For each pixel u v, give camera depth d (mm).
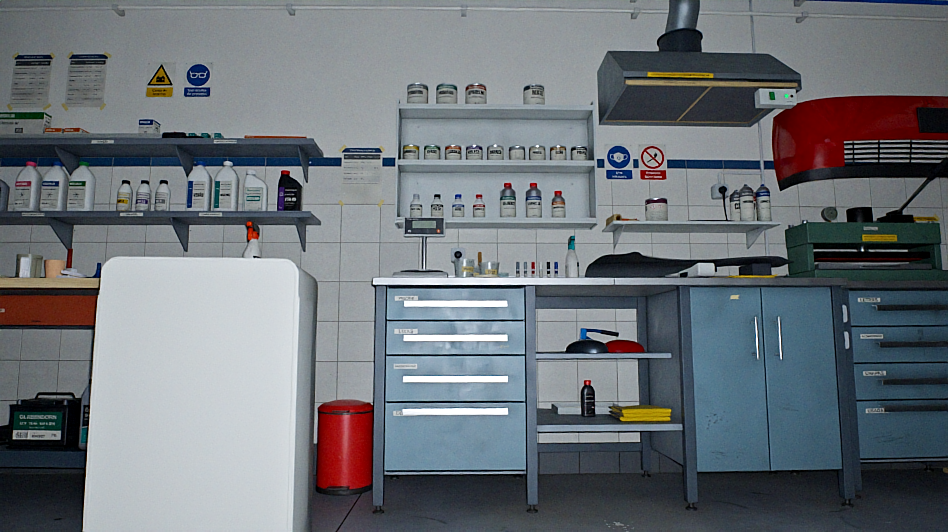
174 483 1550
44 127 3040
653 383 2860
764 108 2983
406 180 3115
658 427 2360
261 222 2997
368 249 3072
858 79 3250
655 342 2834
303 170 3031
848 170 2831
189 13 3210
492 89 3194
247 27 3207
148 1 3214
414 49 3212
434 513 2282
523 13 3252
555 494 2563
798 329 2401
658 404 2785
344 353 3005
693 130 3191
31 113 3037
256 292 1634
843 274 2724
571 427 2353
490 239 3093
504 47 3225
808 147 2884
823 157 2851
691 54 2949
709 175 3162
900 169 2810
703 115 3083
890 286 2518
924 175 2817
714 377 2369
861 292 2547
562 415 2656
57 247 3038
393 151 3139
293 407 1608
